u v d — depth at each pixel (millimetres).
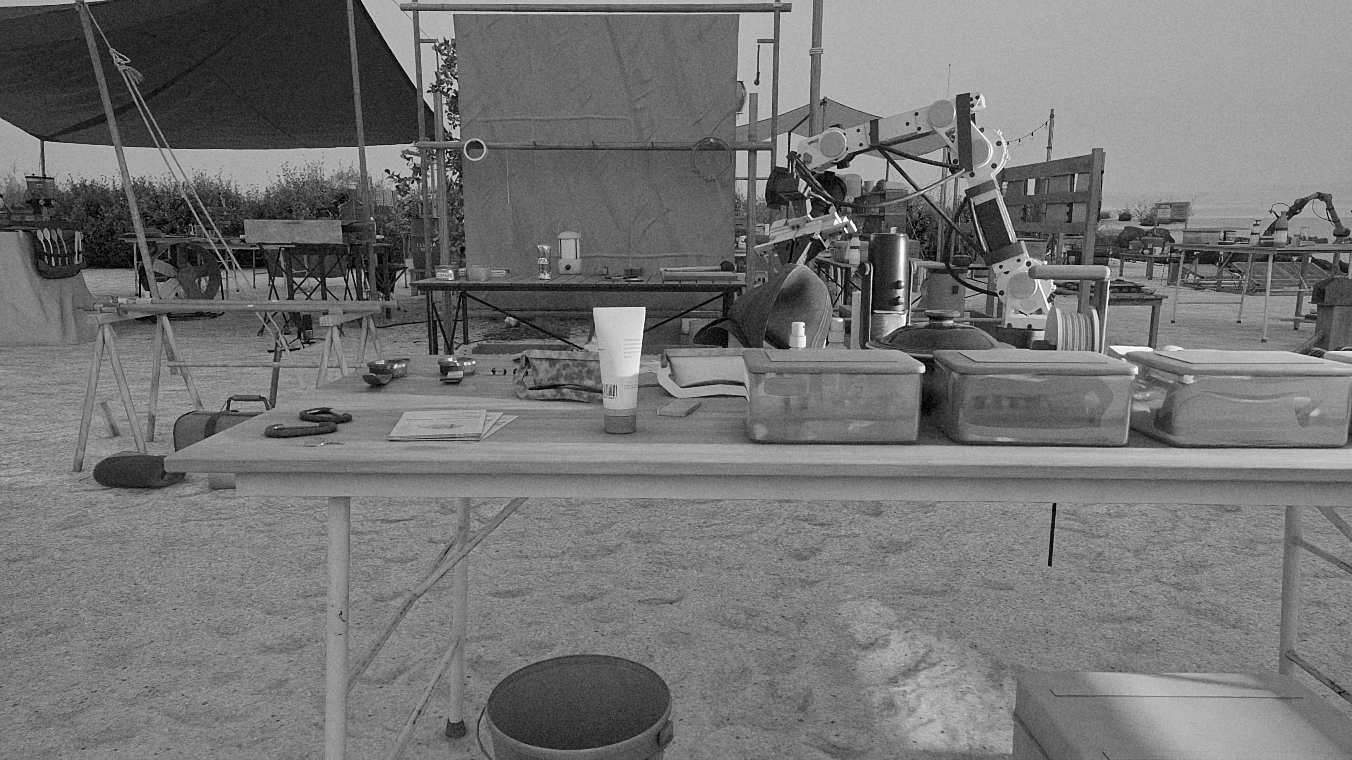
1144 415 1190
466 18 3931
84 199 17687
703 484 998
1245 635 2217
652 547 2775
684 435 1073
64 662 2074
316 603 2376
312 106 9912
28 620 2290
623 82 3965
